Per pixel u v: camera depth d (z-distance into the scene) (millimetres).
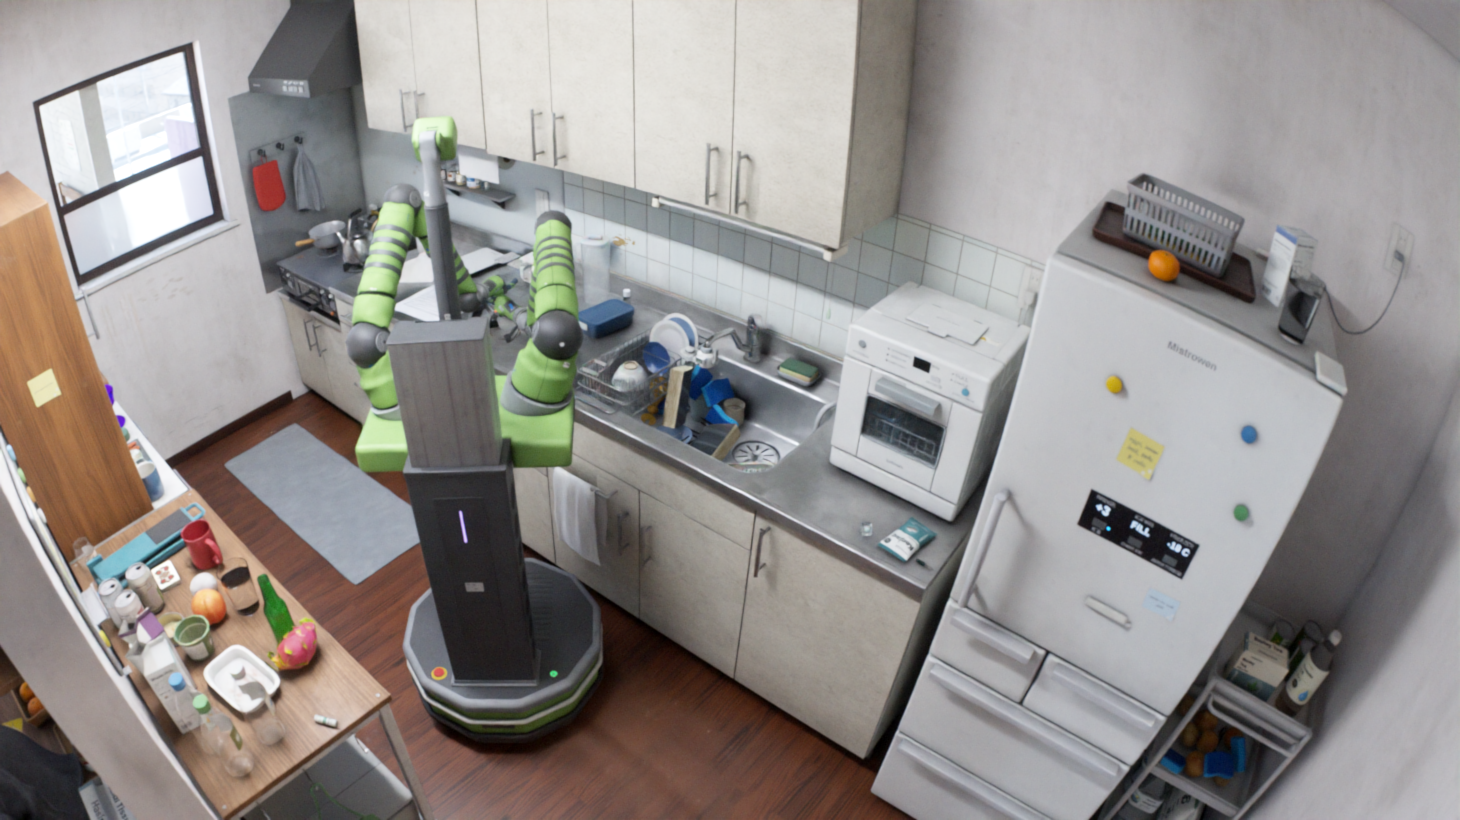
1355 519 1422
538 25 2128
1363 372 1275
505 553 2029
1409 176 954
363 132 3610
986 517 1557
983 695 1755
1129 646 1423
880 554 1913
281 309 3800
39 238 1505
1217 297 1135
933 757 1990
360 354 1928
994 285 1971
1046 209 1761
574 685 2391
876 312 1951
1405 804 733
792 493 2096
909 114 1890
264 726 1513
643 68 1979
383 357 1950
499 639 2232
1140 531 1304
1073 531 1418
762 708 2584
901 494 2039
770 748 2462
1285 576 1652
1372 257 1139
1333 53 974
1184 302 1109
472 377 1727
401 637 2844
